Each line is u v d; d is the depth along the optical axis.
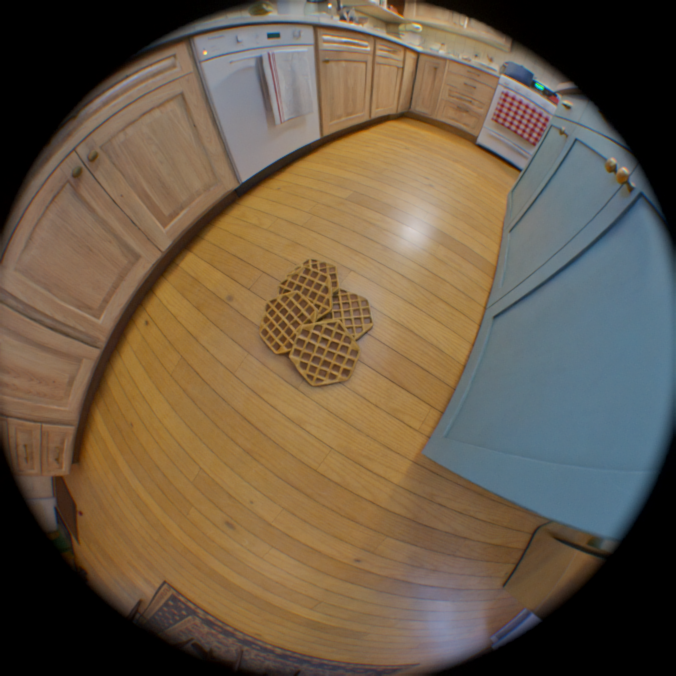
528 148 0.782
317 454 0.526
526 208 0.452
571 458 0.097
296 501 0.483
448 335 0.618
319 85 0.531
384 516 0.463
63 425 0.323
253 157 0.661
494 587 0.270
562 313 0.209
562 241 0.231
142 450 0.505
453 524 0.434
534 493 0.113
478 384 0.395
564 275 0.222
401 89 0.878
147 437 0.522
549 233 0.296
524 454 0.170
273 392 0.578
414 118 1.304
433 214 0.783
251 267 0.704
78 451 0.439
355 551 0.424
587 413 0.104
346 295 0.645
